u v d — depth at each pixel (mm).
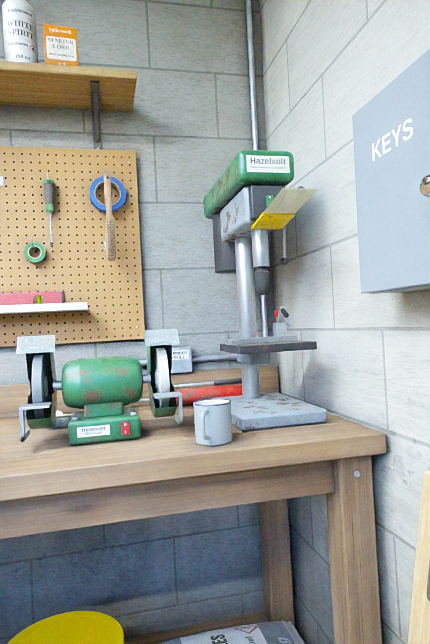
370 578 1079
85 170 1571
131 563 1606
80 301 1560
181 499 1017
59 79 1401
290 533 1692
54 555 1553
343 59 1185
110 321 1580
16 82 1407
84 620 1254
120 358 1155
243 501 1046
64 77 1391
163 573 1629
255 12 1735
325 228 1318
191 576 1649
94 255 1572
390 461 1070
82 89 1464
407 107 808
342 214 1224
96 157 1579
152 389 1279
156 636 1554
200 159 1681
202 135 1684
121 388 1119
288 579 1605
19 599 1528
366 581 1077
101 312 1574
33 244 1505
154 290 1638
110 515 984
